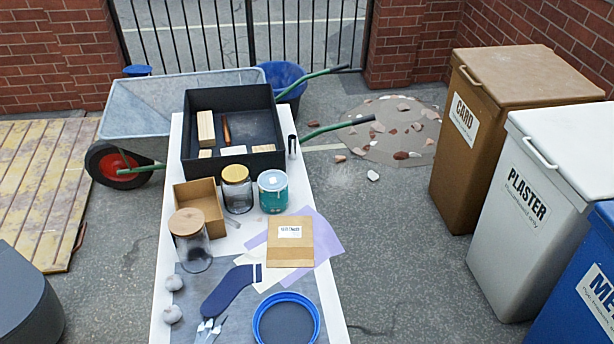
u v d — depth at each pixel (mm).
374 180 2632
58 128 2888
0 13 2613
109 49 2837
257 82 2522
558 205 1454
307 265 1277
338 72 3462
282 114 1872
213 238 1342
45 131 2854
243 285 1222
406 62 3340
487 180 2029
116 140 2005
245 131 1763
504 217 1790
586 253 1361
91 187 2523
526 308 1860
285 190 1385
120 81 2367
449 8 3150
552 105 1743
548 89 1762
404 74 3413
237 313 1161
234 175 1354
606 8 1961
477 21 3002
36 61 2850
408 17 3084
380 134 2815
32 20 2673
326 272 1268
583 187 1328
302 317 1153
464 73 1863
